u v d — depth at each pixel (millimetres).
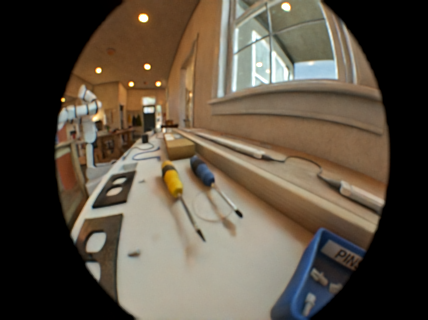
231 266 65
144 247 65
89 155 604
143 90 5159
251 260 69
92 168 634
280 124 411
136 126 5492
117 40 1038
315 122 284
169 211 116
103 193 100
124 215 89
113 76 2506
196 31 1051
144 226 87
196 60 1107
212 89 820
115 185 128
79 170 492
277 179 132
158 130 938
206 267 63
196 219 112
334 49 167
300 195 97
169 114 4085
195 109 1253
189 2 872
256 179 154
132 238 68
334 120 217
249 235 94
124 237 65
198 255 72
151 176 189
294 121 355
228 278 55
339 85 158
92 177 634
